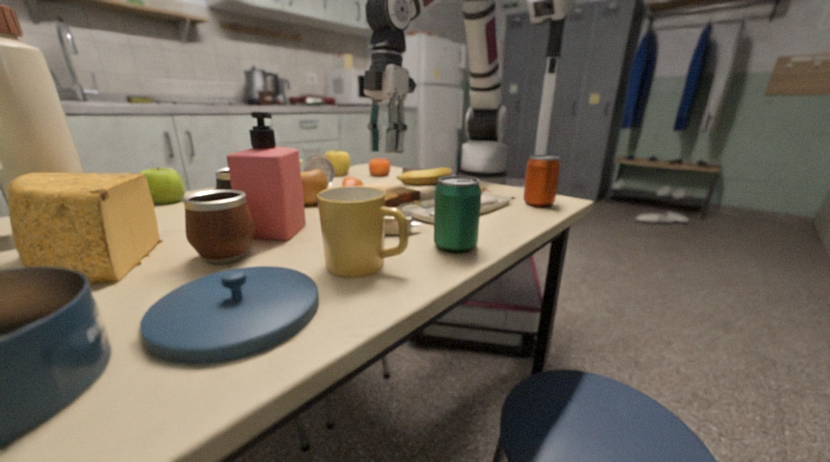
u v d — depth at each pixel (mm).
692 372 1391
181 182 737
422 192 853
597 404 632
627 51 3278
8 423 225
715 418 1193
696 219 3265
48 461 217
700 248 2600
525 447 549
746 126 3178
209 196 482
